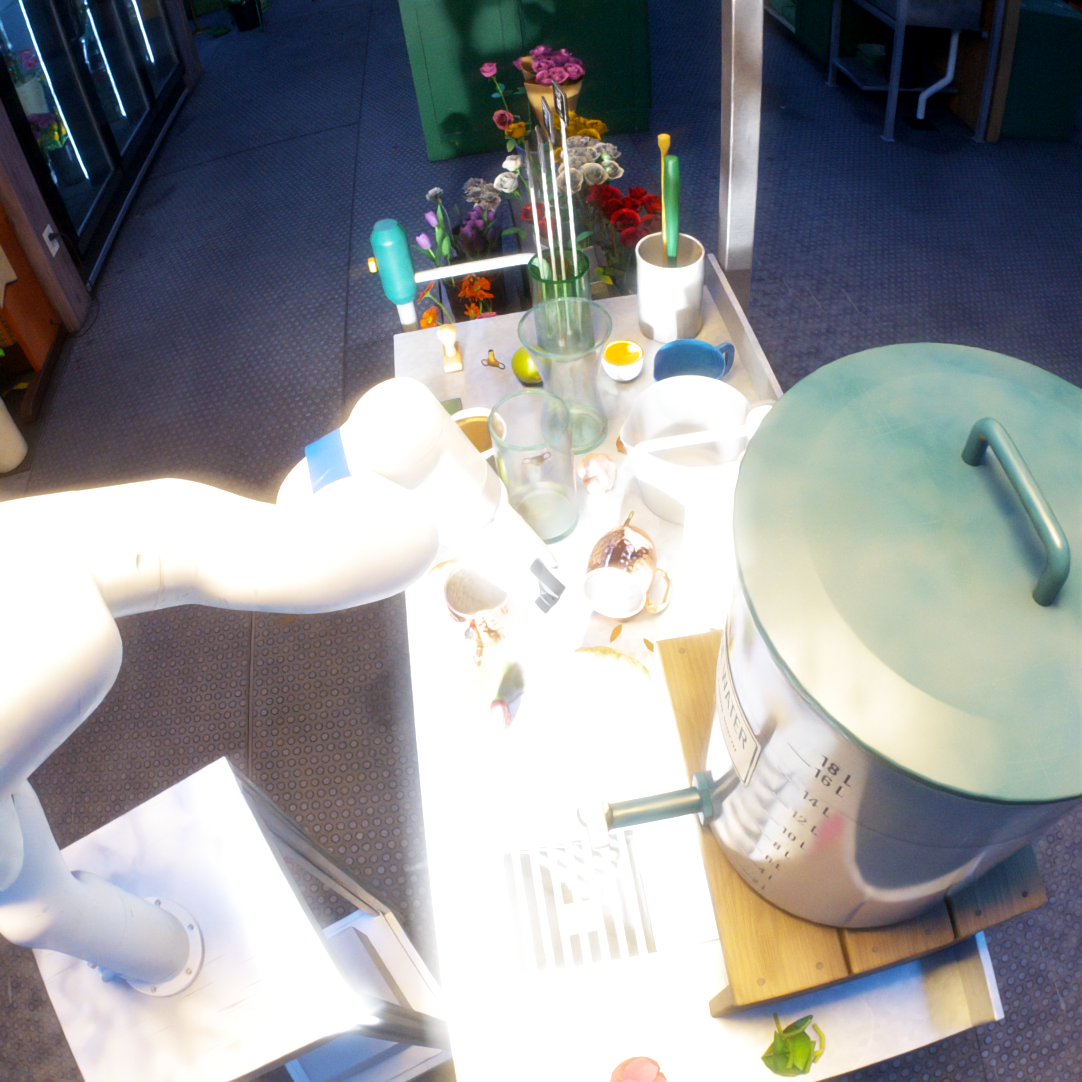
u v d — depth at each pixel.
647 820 0.623
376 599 0.586
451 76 3.224
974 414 0.431
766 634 0.373
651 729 0.988
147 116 3.835
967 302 2.690
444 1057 1.359
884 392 0.447
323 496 0.601
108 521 0.464
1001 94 3.212
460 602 1.084
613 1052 0.760
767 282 2.810
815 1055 0.717
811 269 2.842
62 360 2.995
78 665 0.399
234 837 0.903
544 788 0.956
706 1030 0.764
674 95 3.799
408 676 2.031
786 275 2.828
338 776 1.885
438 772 0.979
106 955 0.669
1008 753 0.318
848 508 0.402
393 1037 0.933
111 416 2.734
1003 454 0.370
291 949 0.818
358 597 0.567
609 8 3.049
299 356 2.790
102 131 3.264
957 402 0.438
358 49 4.680
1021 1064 1.279
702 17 4.561
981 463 0.410
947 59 3.509
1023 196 3.129
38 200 2.727
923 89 3.497
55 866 0.610
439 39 3.073
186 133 4.224
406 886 1.714
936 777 0.320
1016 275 2.777
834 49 3.658
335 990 0.787
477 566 0.794
